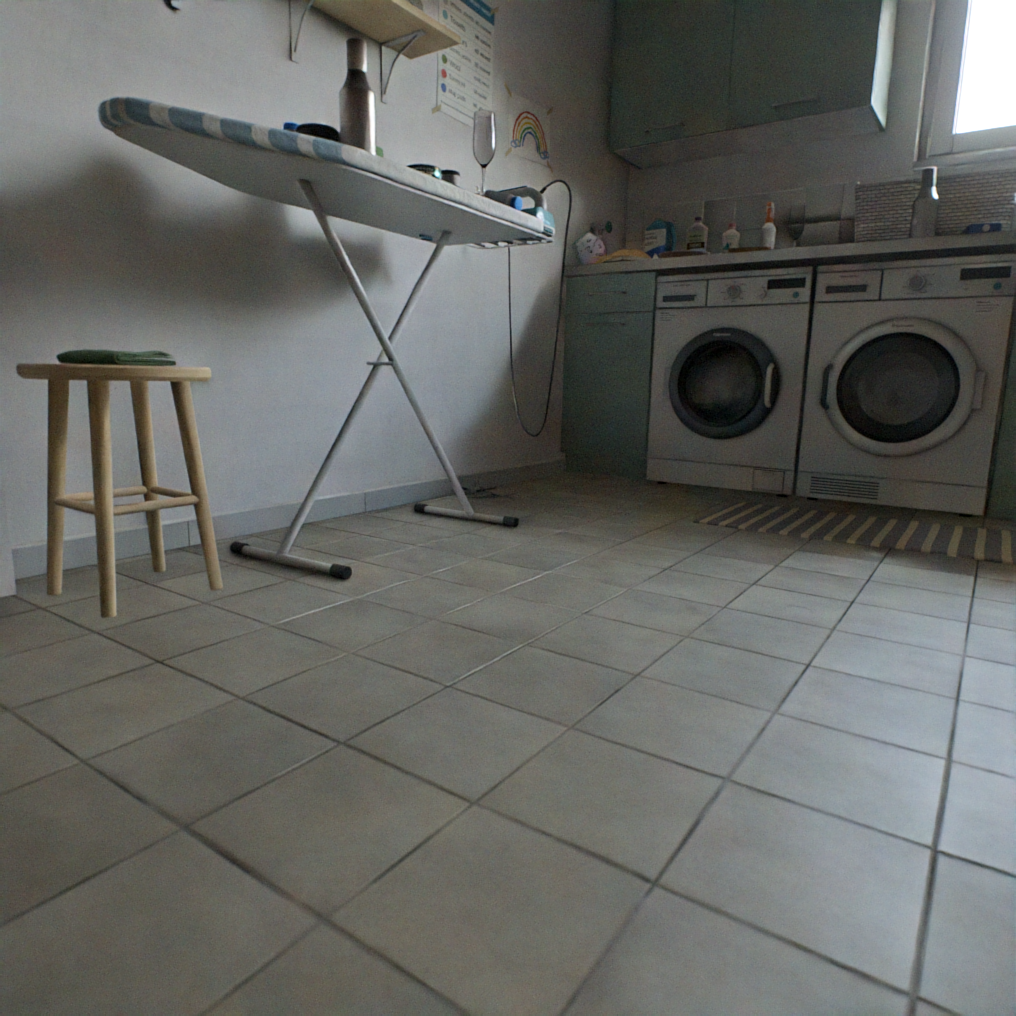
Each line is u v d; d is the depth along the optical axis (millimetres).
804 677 1055
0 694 944
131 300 1582
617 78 3074
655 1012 489
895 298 2375
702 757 824
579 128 3027
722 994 505
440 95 2305
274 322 1896
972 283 2246
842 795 753
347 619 1263
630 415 2993
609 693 987
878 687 1025
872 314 2425
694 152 3136
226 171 1429
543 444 3100
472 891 601
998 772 804
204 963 522
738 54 2781
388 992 501
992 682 1050
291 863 631
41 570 1488
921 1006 497
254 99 1767
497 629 1229
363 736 855
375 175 1456
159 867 622
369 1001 493
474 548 1805
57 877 606
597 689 999
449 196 1646
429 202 1653
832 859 651
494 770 788
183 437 1348
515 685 1007
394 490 2345
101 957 525
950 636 1240
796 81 2678
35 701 928
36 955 525
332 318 2056
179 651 1102
